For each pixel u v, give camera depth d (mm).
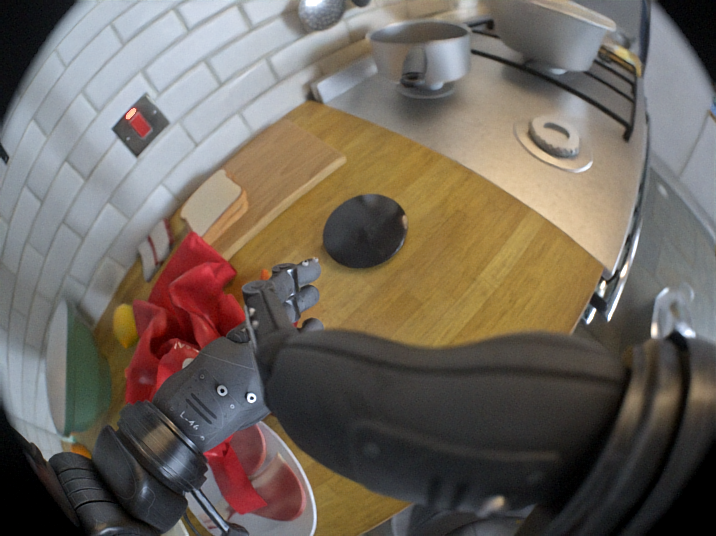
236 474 203
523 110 375
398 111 430
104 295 401
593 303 331
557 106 366
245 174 408
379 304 278
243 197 354
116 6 98
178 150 391
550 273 245
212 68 335
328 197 358
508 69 448
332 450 50
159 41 224
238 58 353
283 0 311
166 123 335
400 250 299
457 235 291
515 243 270
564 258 247
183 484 84
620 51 398
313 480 208
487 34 496
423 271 282
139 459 73
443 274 276
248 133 478
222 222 347
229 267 310
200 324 216
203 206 364
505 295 250
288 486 194
